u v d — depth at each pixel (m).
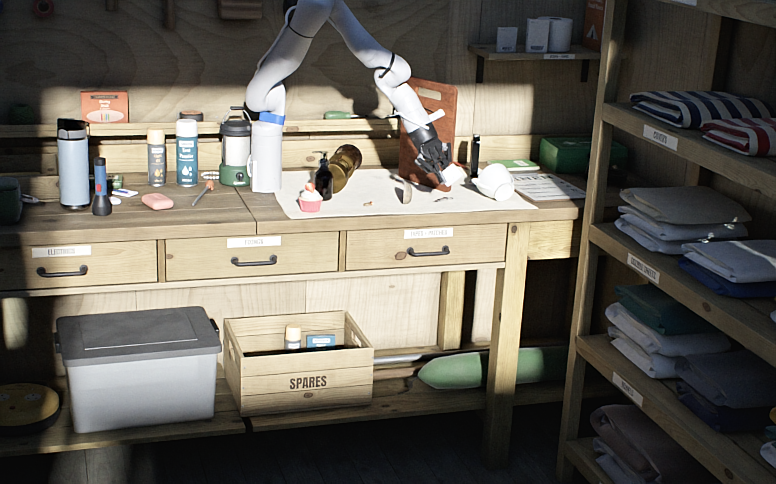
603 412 3.374
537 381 3.784
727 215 3.052
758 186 2.512
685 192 3.189
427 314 4.017
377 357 3.866
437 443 3.802
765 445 2.741
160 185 3.382
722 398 2.836
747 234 3.089
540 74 3.836
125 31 3.369
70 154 3.037
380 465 3.643
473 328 4.094
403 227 3.229
